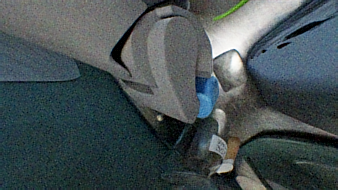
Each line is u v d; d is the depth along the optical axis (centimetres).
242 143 26.9
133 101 31.9
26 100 14.4
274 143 20.6
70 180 12.8
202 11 19.2
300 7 13.9
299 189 23.2
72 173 13.0
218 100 27.0
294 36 9.5
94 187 13.5
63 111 15.3
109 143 21.4
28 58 17.2
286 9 14.2
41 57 18.0
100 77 29.0
